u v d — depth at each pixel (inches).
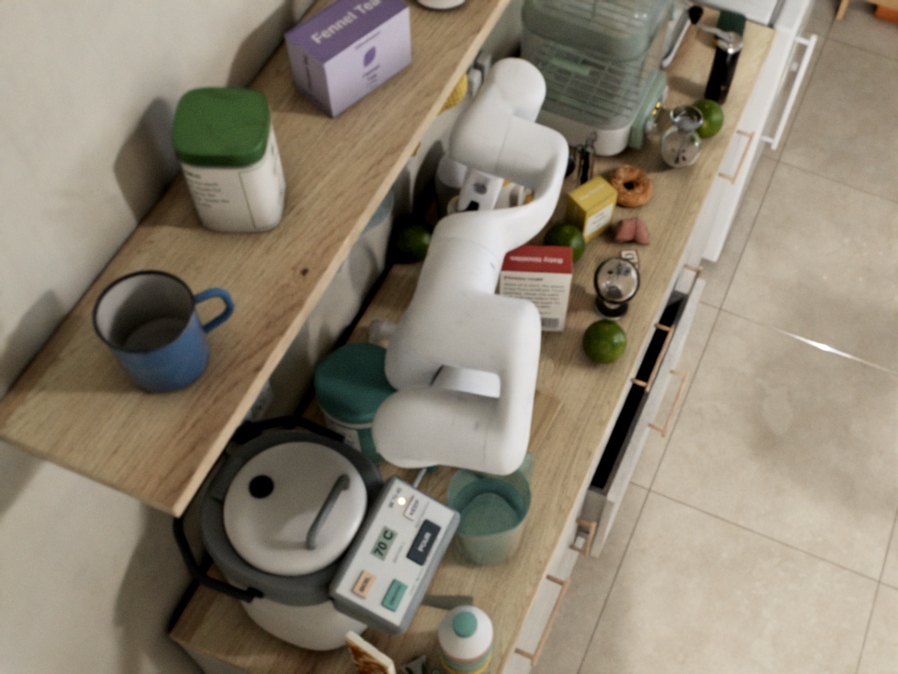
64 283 37.81
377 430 44.26
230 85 43.60
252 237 40.94
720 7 85.93
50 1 31.96
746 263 115.12
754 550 98.40
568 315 69.65
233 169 37.78
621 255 70.74
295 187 42.32
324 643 55.38
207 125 37.72
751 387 107.26
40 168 34.32
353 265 65.12
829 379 108.41
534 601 62.94
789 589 96.73
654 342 88.38
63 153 35.13
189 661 63.38
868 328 111.96
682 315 79.15
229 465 50.56
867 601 96.70
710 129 76.39
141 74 37.59
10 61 31.30
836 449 104.38
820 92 129.05
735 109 80.11
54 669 47.70
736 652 93.44
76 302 38.93
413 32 47.17
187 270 39.96
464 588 59.86
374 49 43.55
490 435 43.22
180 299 37.23
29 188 34.17
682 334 78.30
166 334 38.42
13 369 36.84
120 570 50.31
